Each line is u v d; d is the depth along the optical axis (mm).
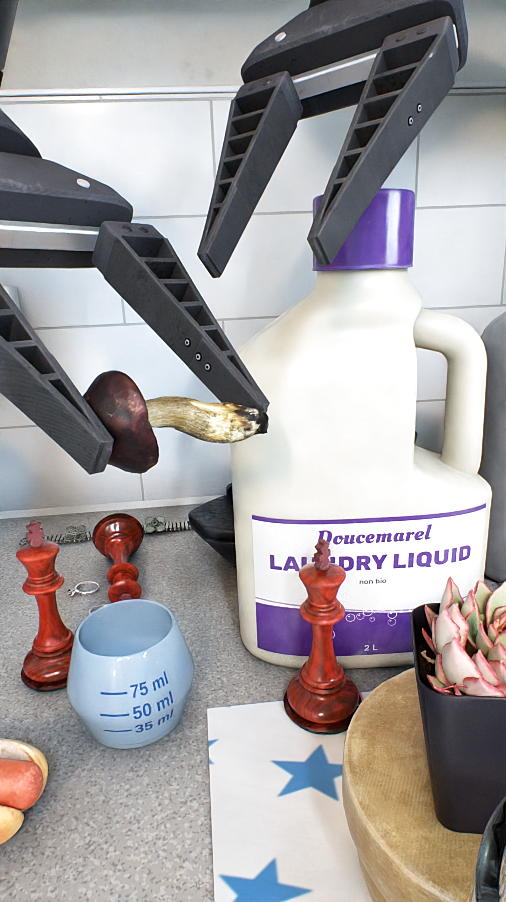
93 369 592
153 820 273
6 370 177
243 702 345
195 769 300
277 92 276
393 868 195
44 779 270
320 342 312
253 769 297
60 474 622
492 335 425
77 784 294
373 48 266
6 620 438
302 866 248
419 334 336
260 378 316
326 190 220
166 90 522
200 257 241
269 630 363
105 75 523
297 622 356
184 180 547
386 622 354
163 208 552
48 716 341
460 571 351
